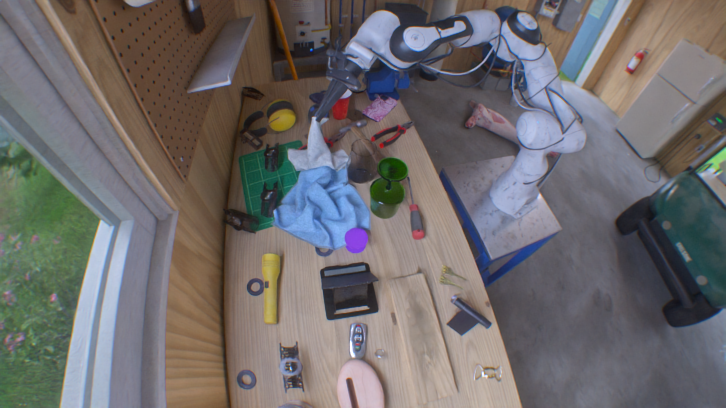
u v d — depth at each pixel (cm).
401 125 94.3
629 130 265.3
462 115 254.5
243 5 102.0
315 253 66.4
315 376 49.4
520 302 146.6
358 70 65.0
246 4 108.4
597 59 308.3
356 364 48.4
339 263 65.2
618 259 164.0
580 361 119.9
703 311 97.1
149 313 31.4
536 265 161.9
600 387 107.7
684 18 175.1
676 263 116.6
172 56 37.7
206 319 47.3
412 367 49.7
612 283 151.4
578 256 166.0
